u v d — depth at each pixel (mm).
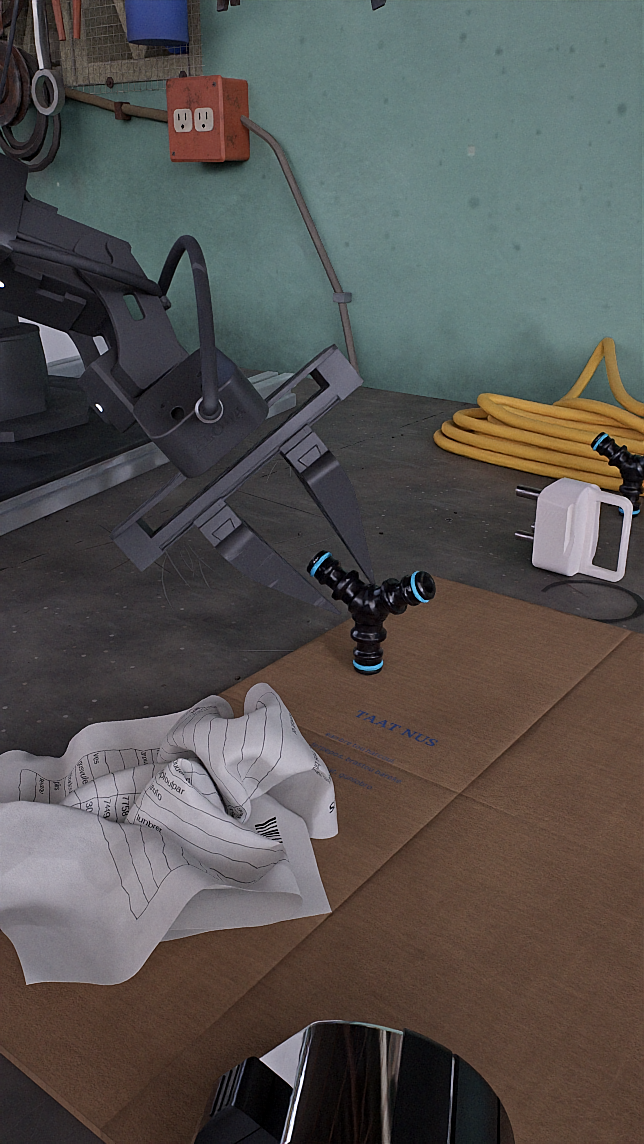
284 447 491
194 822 371
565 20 1016
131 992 332
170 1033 316
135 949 340
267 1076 238
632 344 1077
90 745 445
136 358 459
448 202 1161
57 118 1436
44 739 487
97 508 820
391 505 828
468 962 344
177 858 349
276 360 1400
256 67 1268
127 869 363
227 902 370
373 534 762
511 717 498
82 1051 310
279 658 568
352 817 421
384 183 1205
